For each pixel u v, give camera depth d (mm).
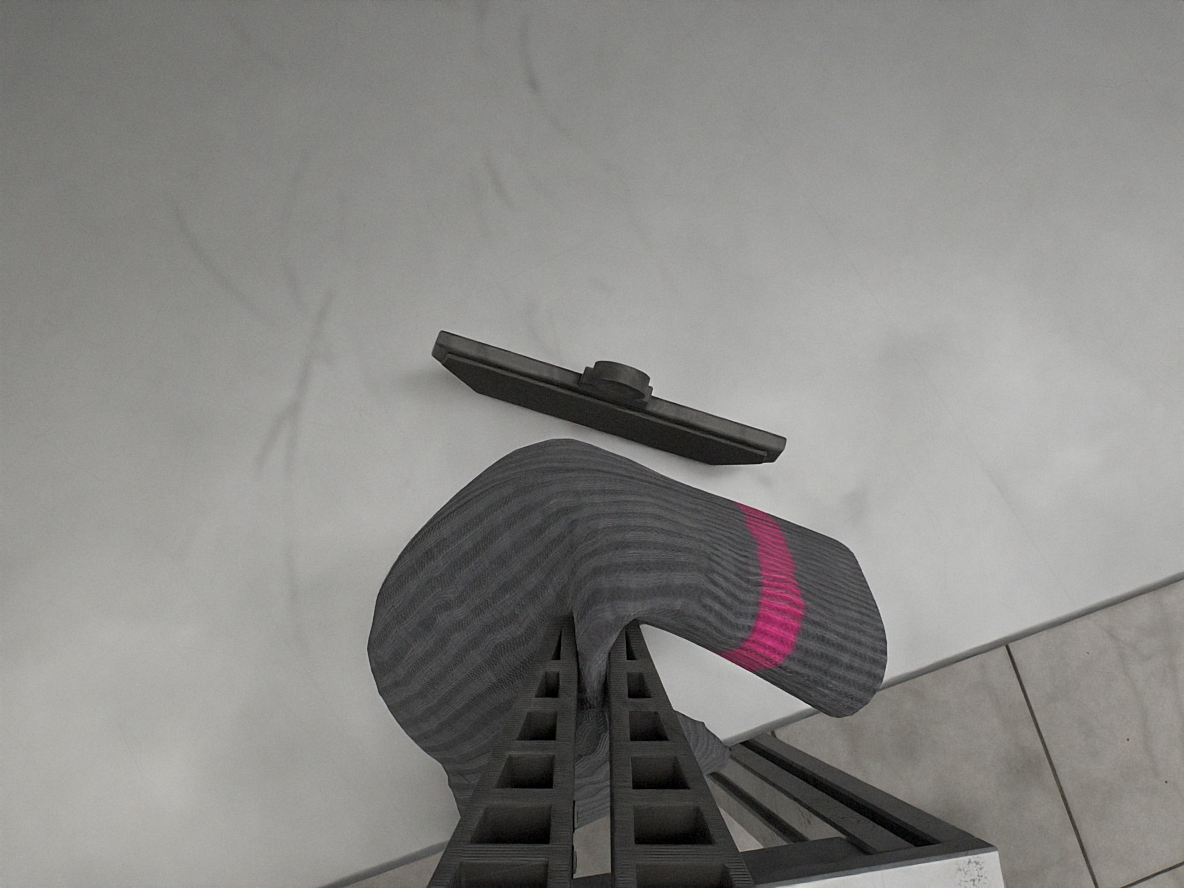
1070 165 290
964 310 279
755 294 273
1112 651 1202
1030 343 279
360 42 273
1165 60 300
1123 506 274
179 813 236
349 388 257
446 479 256
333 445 254
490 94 274
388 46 274
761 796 528
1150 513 275
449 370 241
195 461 250
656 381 266
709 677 254
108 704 238
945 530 268
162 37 267
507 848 107
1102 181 290
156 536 246
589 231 271
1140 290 286
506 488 166
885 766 1150
